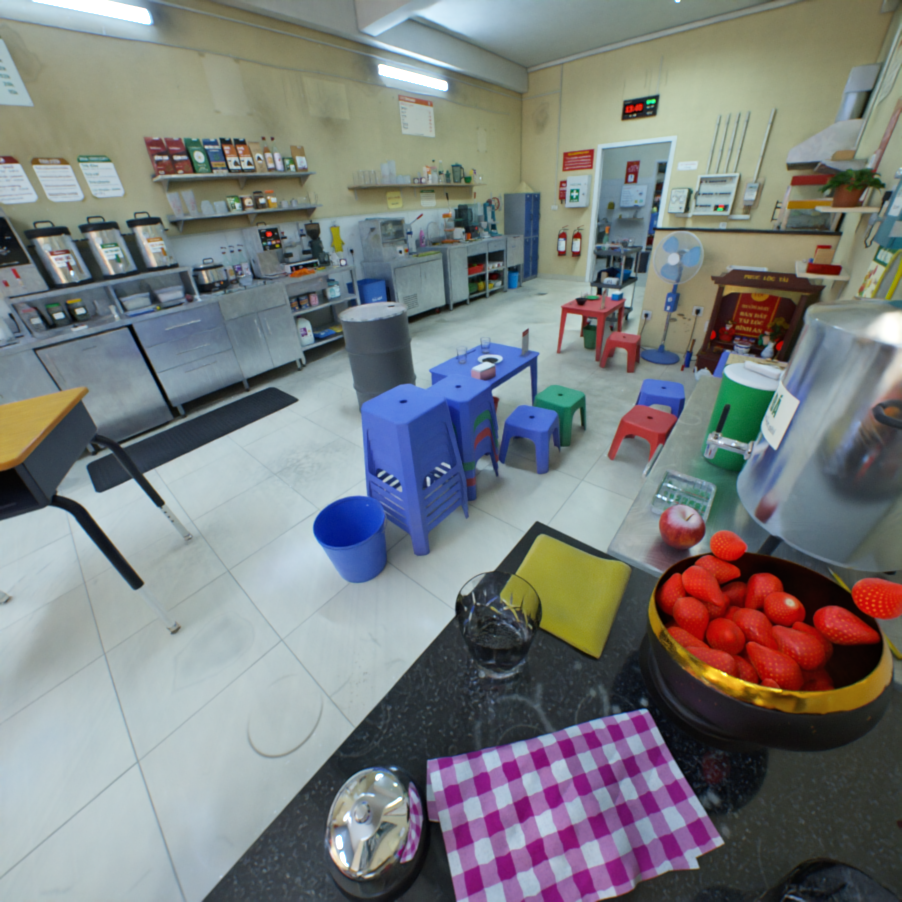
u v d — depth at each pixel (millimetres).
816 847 244
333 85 3547
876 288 1187
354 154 3972
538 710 340
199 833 866
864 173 1573
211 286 3087
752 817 262
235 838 857
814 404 433
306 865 257
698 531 566
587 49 4862
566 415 2171
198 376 2893
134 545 1749
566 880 240
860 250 1713
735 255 2822
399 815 249
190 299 2714
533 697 351
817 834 249
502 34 4313
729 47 4054
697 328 3247
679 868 242
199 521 1878
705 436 805
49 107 2206
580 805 265
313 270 3567
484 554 1609
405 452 1376
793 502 480
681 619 307
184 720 1091
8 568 1651
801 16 3600
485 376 2023
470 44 4520
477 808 272
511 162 6086
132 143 2580
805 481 459
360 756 316
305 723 1079
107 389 2448
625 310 4289
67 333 2192
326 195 3889
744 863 242
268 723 1081
